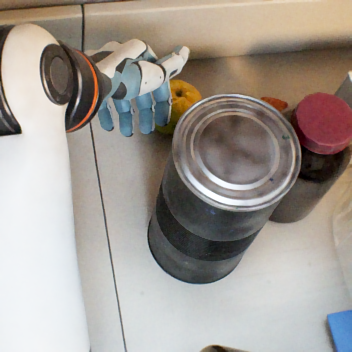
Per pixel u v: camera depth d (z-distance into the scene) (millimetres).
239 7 717
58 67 397
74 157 723
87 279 668
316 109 598
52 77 389
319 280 697
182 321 662
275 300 682
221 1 711
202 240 570
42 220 385
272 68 805
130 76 518
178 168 508
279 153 527
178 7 701
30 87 377
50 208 389
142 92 534
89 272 671
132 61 531
